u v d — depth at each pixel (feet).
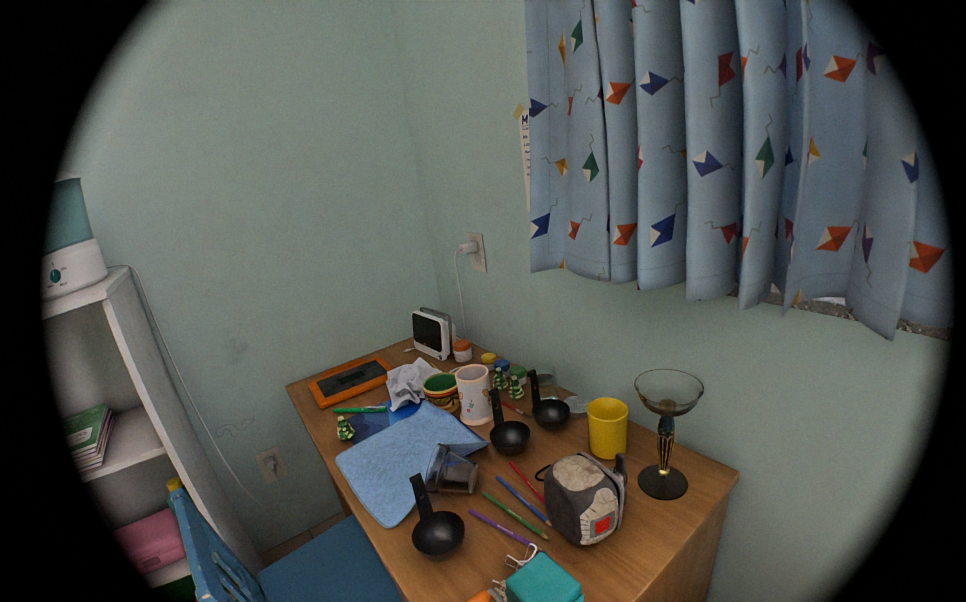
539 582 1.334
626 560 1.709
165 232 2.913
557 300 3.027
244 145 3.159
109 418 2.571
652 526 1.860
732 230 1.528
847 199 1.305
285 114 3.308
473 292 3.982
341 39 3.455
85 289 2.062
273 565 2.720
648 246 1.696
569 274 2.846
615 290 2.560
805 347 1.740
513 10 2.514
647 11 1.395
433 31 3.252
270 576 2.627
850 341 1.574
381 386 3.492
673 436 1.973
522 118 2.753
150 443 2.398
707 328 2.128
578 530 1.707
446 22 3.084
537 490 2.190
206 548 1.988
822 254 1.386
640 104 1.509
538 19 1.849
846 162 1.265
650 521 1.890
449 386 3.150
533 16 1.834
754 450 2.081
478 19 2.793
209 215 3.096
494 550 1.854
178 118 2.811
